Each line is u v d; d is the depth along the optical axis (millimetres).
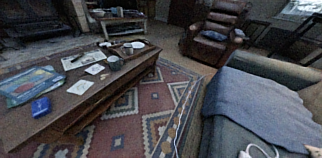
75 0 1658
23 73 524
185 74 1424
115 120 801
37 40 1618
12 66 1114
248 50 2661
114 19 1847
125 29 2270
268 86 741
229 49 1363
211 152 423
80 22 1924
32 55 1292
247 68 885
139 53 829
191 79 1351
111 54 824
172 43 2335
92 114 694
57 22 1627
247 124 479
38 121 371
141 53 851
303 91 737
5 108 389
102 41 1940
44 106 397
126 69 693
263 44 2780
